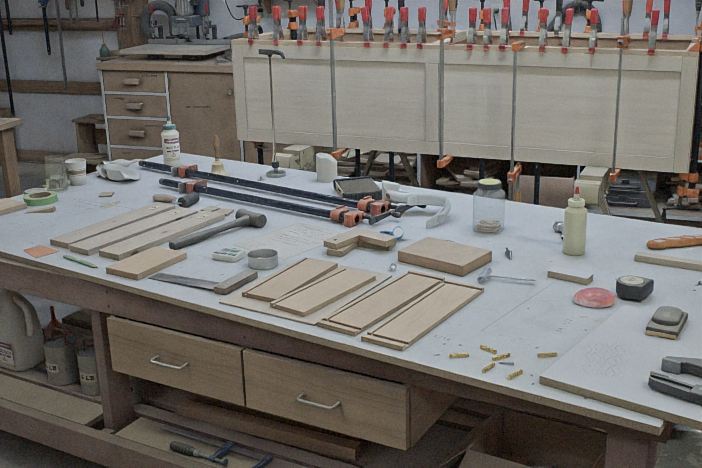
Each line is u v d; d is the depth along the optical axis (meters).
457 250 2.504
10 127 4.800
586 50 3.501
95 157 6.090
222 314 2.224
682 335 1.972
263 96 4.151
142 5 6.322
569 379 1.793
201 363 2.347
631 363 1.852
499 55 3.646
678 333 1.956
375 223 2.865
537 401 1.781
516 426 2.430
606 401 1.735
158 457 2.509
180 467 2.469
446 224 2.836
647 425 1.661
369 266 2.493
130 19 6.388
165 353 2.404
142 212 2.981
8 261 2.666
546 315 2.143
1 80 6.936
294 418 2.240
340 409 2.158
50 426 2.711
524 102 3.667
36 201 3.151
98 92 6.664
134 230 2.796
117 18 6.422
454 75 3.753
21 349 3.027
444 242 2.572
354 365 2.121
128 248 2.633
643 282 2.209
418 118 3.874
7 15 6.640
